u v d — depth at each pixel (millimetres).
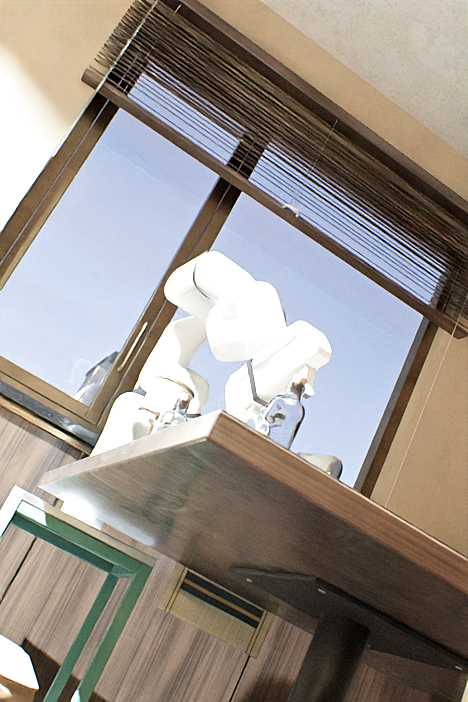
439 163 2692
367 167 2573
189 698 2019
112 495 1195
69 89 2229
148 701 1979
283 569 1100
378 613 1055
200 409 1772
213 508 942
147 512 1190
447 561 759
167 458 820
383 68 2559
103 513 1422
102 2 2321
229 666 2074
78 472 1171
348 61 2598
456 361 2560
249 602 1628
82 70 2255
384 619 1057
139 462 899
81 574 1977
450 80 2482
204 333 1784
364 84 2634
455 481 2470
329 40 2556
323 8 2455
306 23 2537
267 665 2113
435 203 2652
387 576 849
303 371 1231
